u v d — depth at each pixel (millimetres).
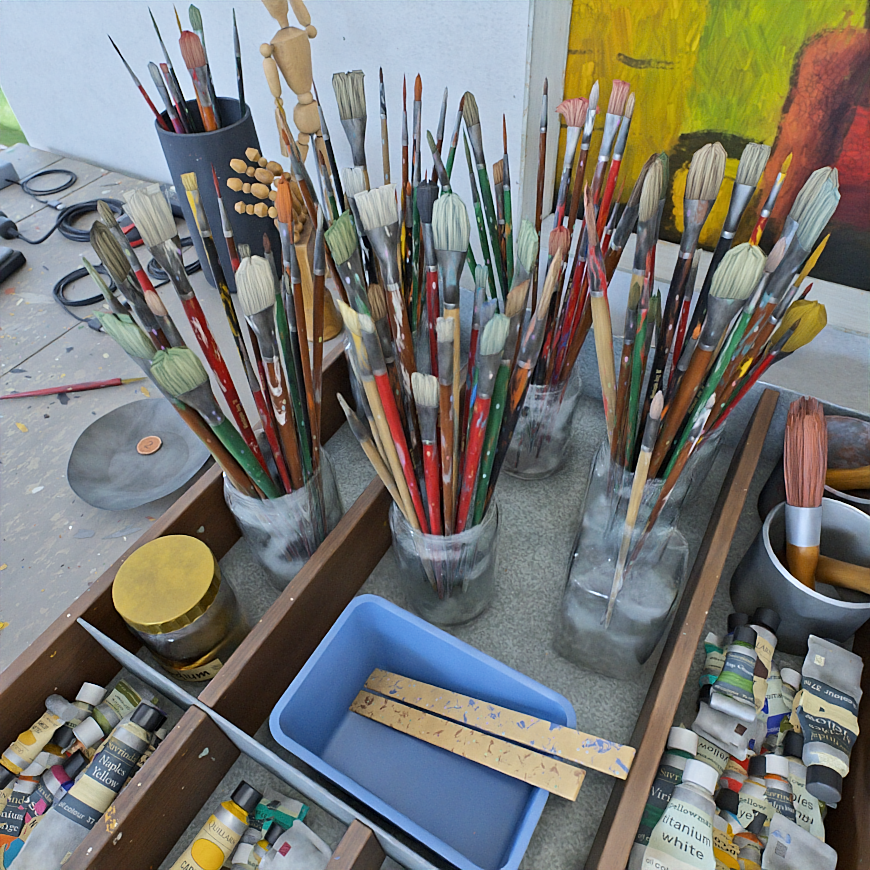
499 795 471
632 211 419
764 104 563
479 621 565
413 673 516
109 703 491
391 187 378
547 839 454
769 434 650
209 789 474
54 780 454
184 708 508
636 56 589
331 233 340
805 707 435
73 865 376
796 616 496
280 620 476
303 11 709
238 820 425
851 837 404
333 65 796
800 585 474
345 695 501
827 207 345
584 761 377
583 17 590
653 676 523
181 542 496
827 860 378
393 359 424
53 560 589
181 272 412
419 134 457
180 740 421
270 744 504
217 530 595
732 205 405
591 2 578
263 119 915
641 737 418
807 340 468
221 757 473
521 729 416
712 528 547
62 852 405
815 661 455
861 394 725
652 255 425
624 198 689
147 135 1071
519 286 296
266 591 593
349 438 716
